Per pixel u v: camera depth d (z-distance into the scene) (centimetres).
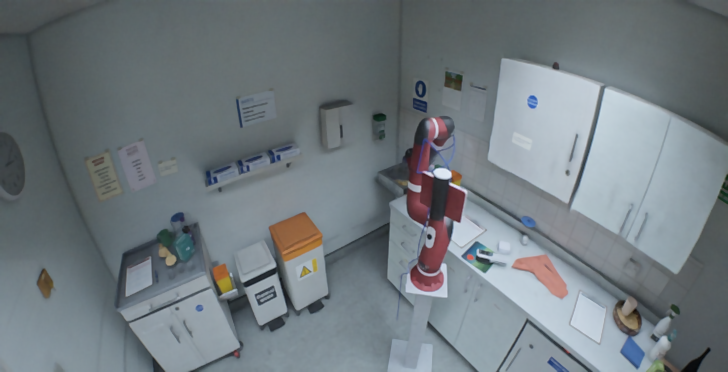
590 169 109.4
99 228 139.7
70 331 82.3
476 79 187.5
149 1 115.7
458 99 207.3
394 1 219.7
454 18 185.0
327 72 211.4
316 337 220.8
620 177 95.9
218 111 171.7
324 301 252.7
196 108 161.3
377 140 266.2
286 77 192.9
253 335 218.8
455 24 186.3
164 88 142.8
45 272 74.3
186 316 153.1
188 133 163.8
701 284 74.6
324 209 263.8
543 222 169.5
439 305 201.9
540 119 129.2
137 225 159.1
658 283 100.1
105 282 139.8
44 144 91.9
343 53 212.8
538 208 170.8
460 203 121.2
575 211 146.2
